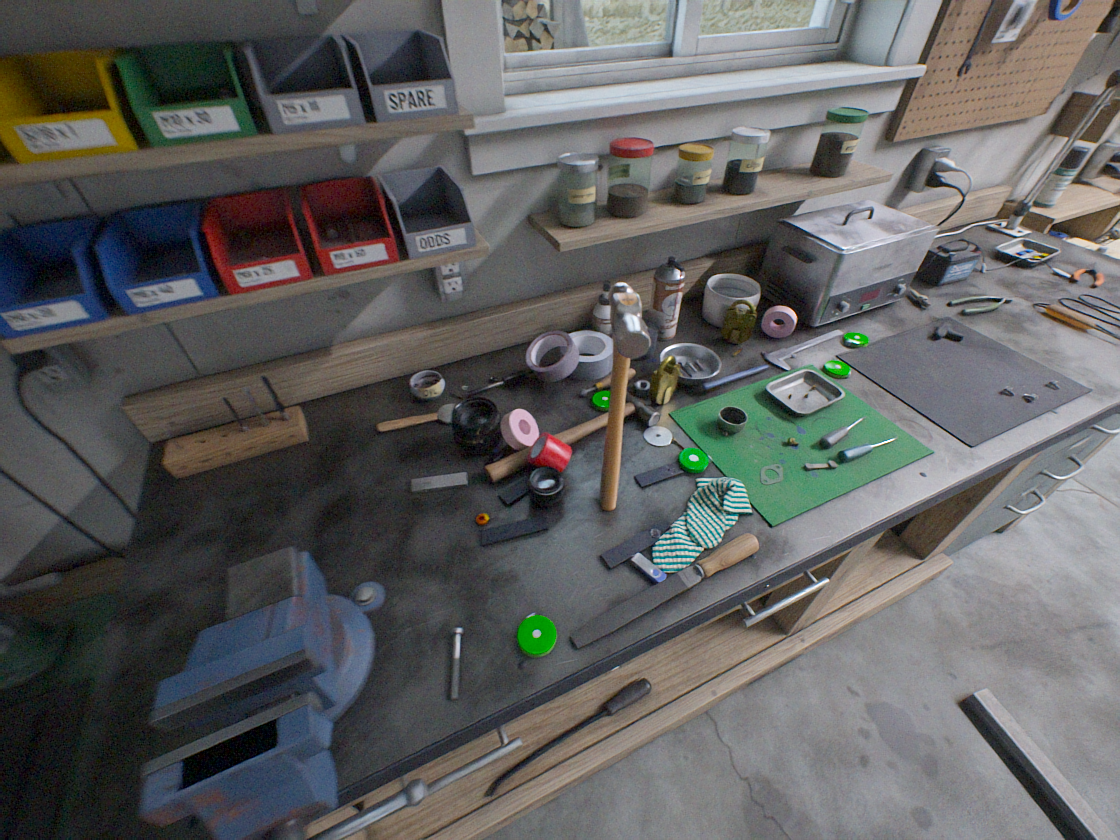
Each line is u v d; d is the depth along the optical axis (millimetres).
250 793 399
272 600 545
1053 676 1406
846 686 1395
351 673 580
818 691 1387
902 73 1068
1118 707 1346
